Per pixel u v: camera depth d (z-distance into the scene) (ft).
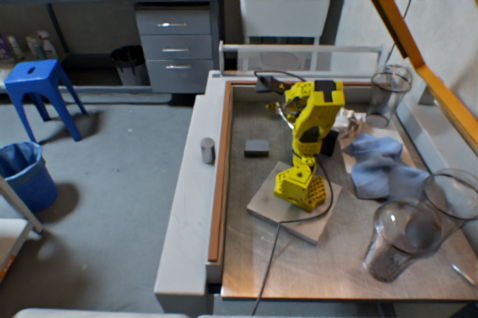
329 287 1.648
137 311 4.047
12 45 7.829
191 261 1.755
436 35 2.984
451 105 2.206
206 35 6.067
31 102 7.757
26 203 4.994
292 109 2.238
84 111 7.109
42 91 5.764
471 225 1.916
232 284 1.671
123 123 7.051
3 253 4.216
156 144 6.501
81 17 8.066
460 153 2.256
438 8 2.950
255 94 2.904
